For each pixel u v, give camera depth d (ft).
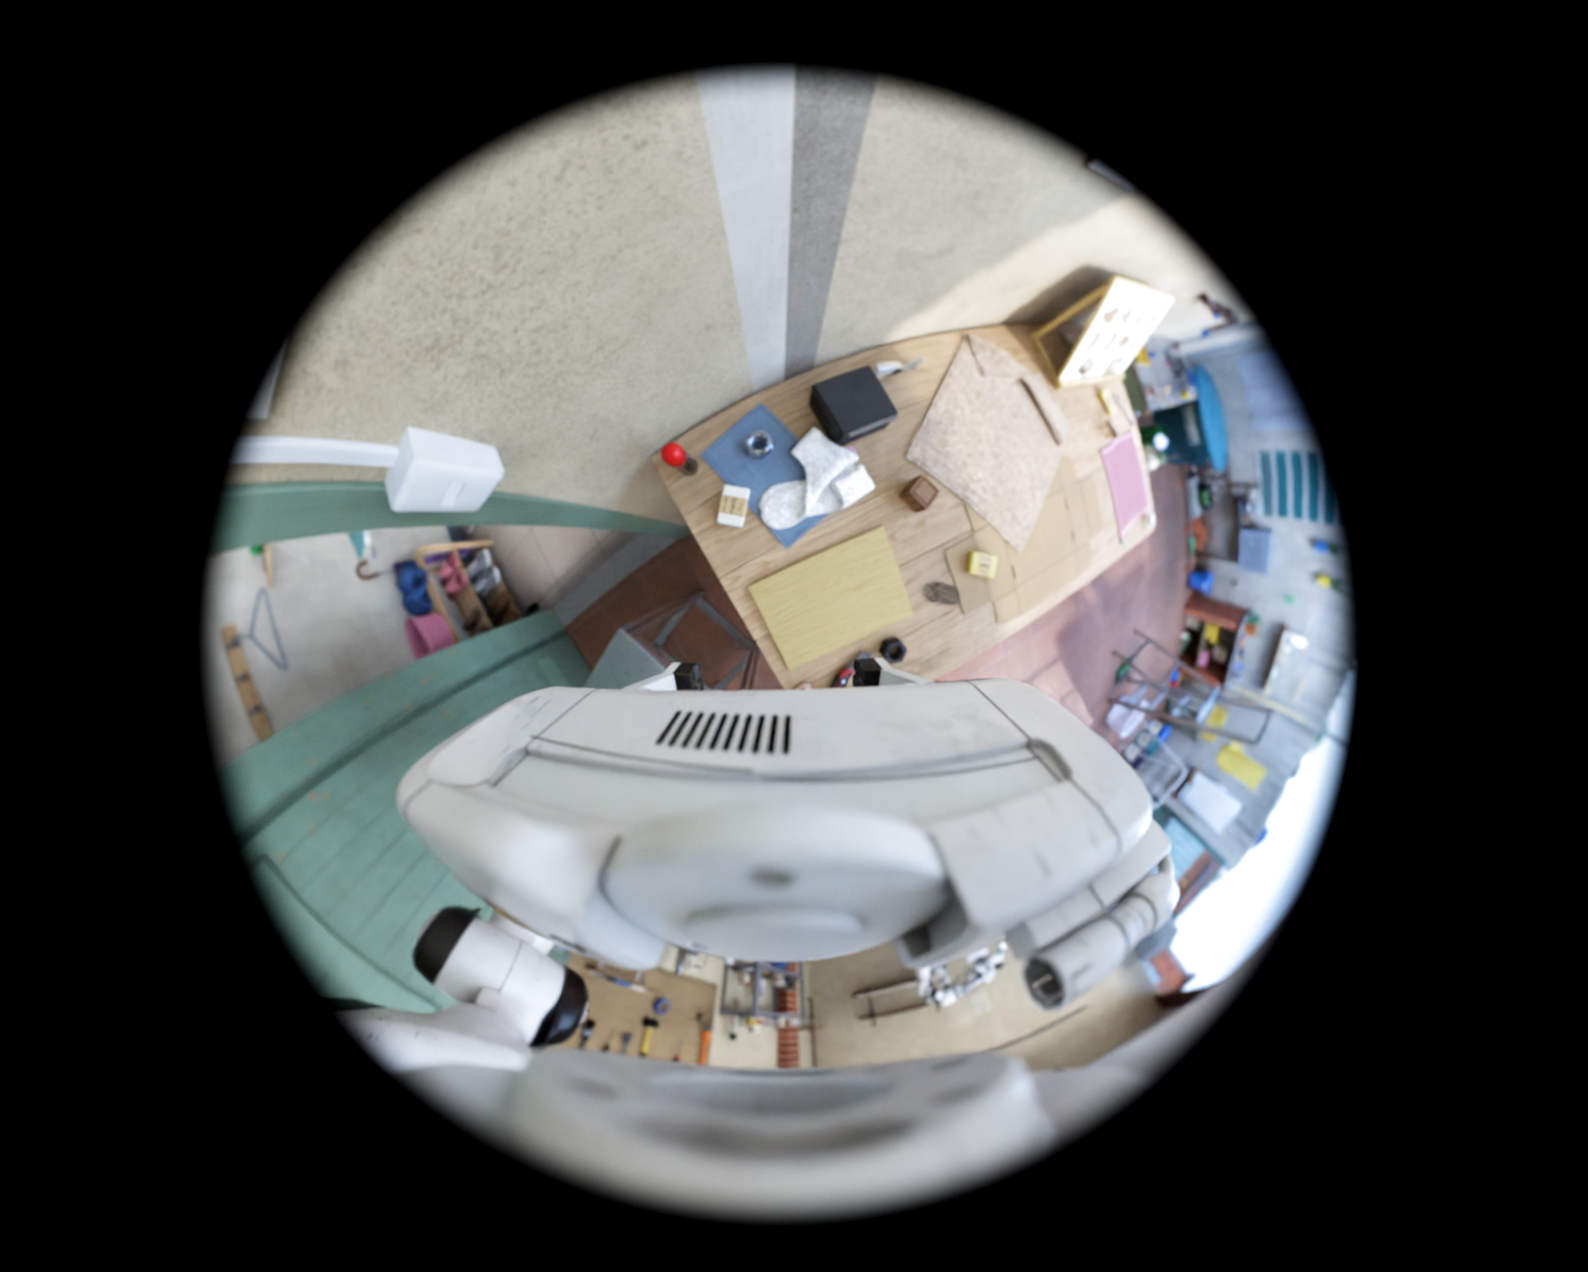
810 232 0.364
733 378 1.160
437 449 0.395
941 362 1.220
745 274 0.508
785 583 1.753
